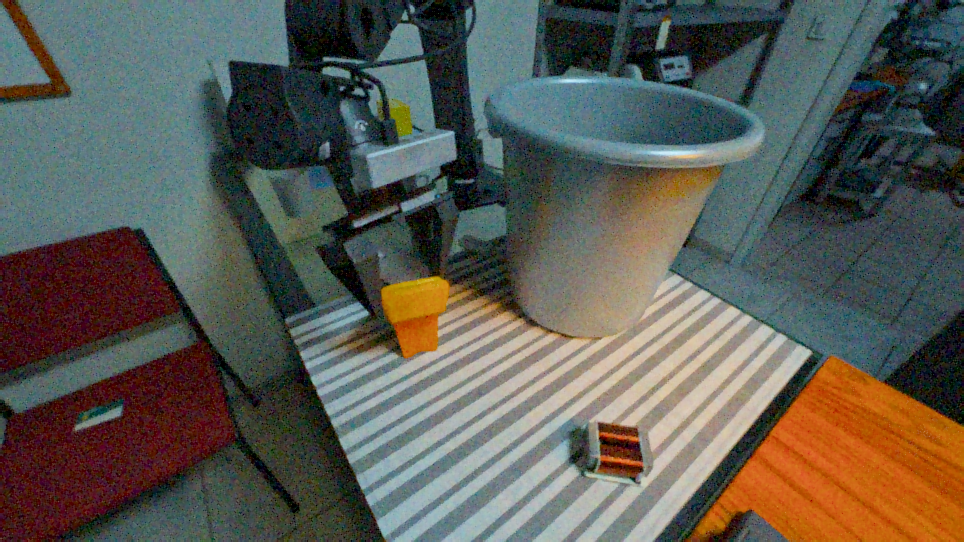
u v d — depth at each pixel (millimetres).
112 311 951
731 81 1951
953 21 4127
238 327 1277
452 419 404
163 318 1120
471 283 583
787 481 367
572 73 1379
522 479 358
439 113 627
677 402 430
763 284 2151
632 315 478
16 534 724
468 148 679
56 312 886
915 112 2544
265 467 1022
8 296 827
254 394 1453
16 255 813
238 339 1300
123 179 906
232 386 1381
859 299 2075
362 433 389
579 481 359
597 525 330
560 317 475
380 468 362
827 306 2021
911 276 2261
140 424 904
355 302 541
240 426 1383
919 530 337
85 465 827
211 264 1123
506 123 350
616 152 302
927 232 2686
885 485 367
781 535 318
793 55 1723
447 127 643
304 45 324
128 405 941
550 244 410
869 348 1792
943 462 387
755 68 1852
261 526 1139
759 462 381
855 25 1539
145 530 1121
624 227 367
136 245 931
